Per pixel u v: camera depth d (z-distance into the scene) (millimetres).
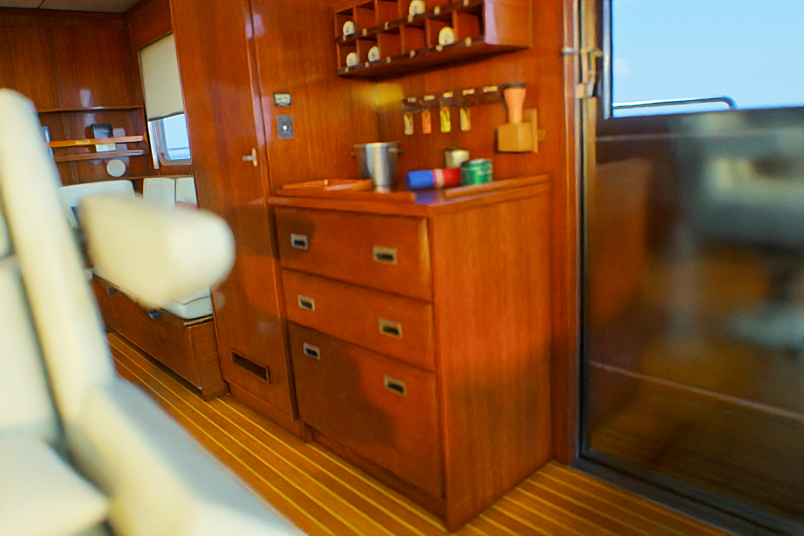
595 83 1519
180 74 2131
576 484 1666
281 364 1984
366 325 1558
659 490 1596
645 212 1489
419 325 1392
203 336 2385
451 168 1638
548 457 1787
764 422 1360
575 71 1526
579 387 1741
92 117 3764
